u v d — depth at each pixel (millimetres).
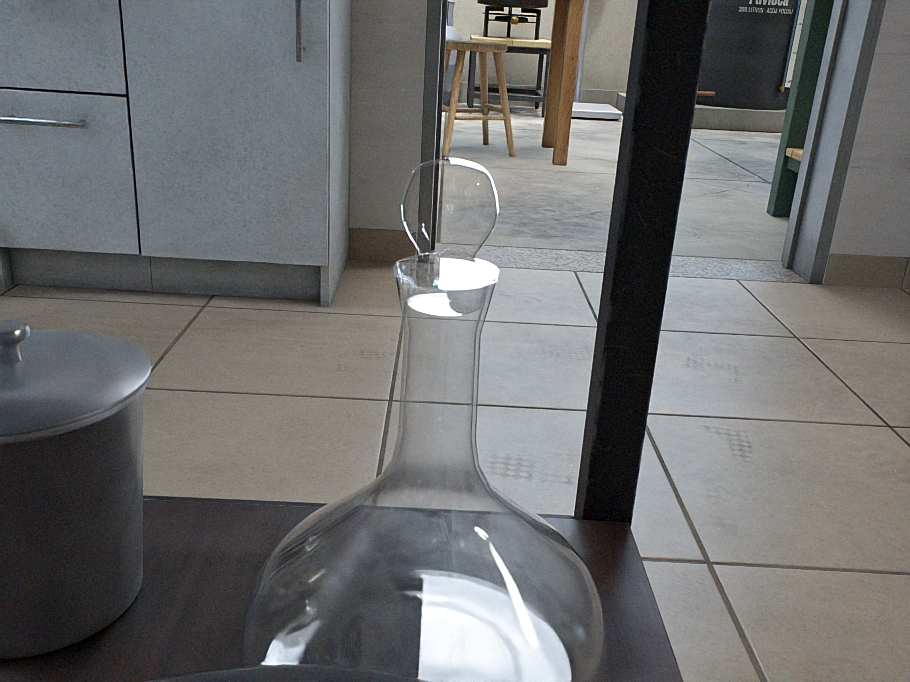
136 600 569
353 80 1983
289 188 1685
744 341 1740
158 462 1169
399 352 1585
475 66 5049
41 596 502
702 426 1366
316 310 1769
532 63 5599
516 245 2348
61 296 1761
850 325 1870
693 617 930
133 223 1710
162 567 603
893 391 1543
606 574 623
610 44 5559
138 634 540
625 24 5517
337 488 1132
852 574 1021
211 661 521
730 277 2169
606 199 2996
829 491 1199
